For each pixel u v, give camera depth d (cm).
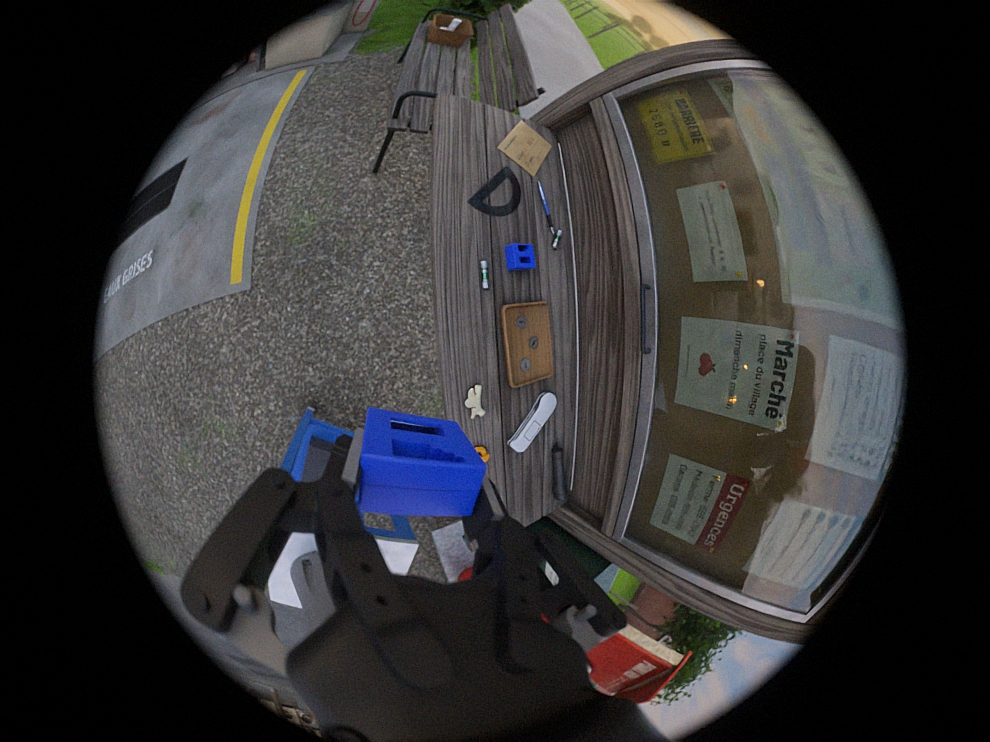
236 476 76.9
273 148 56.4
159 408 41.0
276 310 85.9
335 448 8.5
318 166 77.9
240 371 78.1
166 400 45.5
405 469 8.7
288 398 95.1
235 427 77.6
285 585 30.9
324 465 82.2
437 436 11.7
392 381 124.6
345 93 64.6
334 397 108.8
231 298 69.6
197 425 61.5
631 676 42.5
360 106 75.0
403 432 10.9
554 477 64.7
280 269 83.0
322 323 100.6
